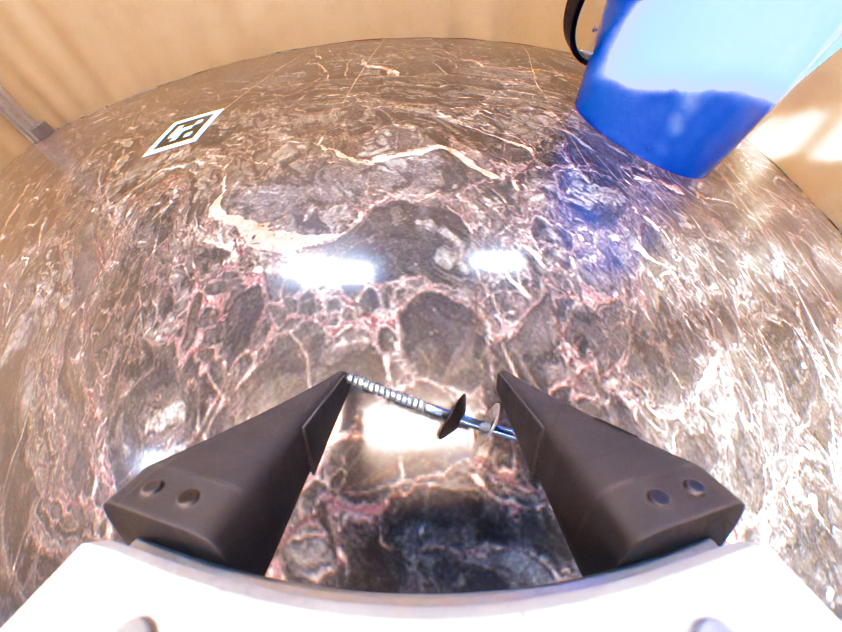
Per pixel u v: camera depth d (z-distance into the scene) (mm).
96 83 377
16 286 155
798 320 144
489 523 98
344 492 104
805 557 68
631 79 192
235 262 162
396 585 85
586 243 172
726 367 128
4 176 312
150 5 294
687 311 148
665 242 177
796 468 92
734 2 95
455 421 103
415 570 89
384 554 92
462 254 164
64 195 228
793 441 100
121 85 402
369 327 142
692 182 228
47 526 75
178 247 170
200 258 164
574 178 208
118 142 289
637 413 118
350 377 108
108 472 96
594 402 122
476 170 206
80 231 188
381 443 115
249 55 440
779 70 110
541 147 230
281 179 203
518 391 95
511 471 109
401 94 285
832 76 180
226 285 153
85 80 362
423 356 135
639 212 193
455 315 145
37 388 112
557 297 151
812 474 89
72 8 242
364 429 118
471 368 132
